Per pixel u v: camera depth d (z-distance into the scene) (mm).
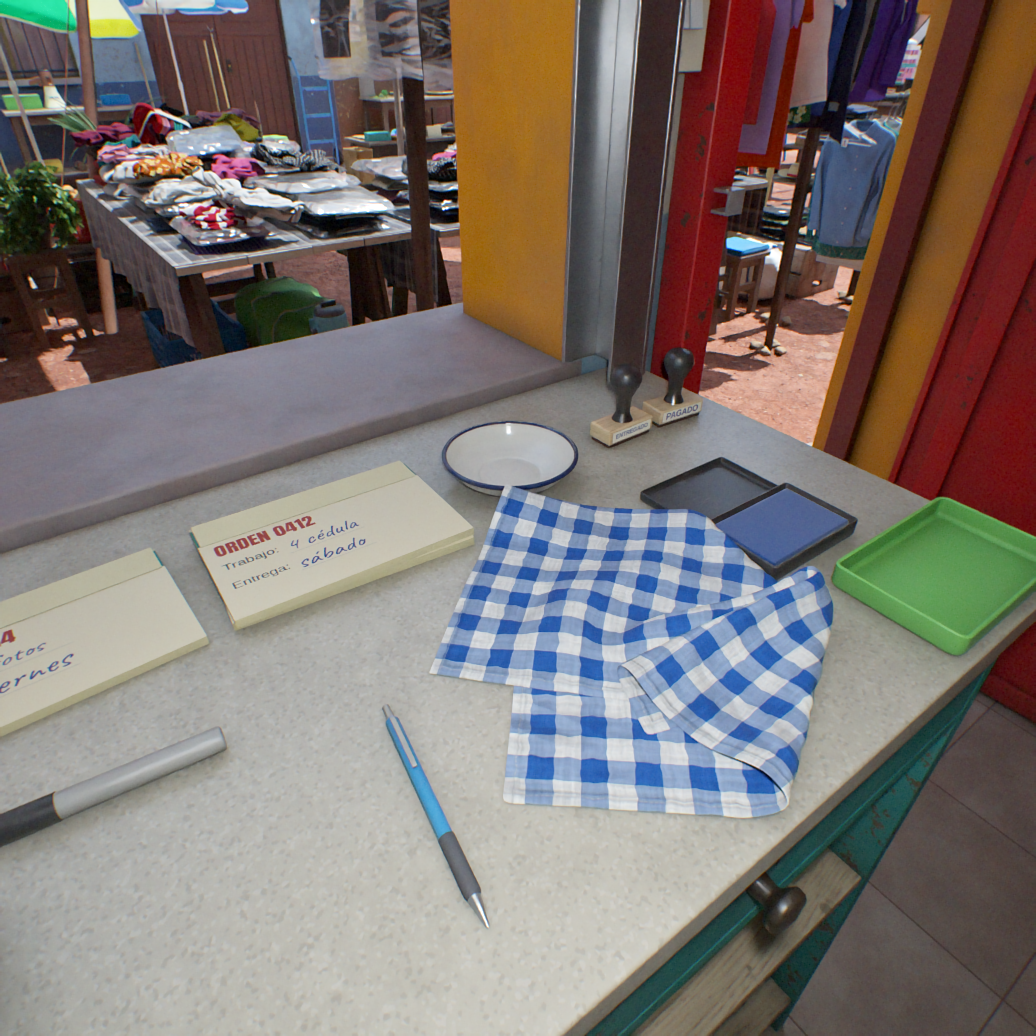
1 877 333
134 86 7105
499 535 550
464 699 426
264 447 648
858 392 1605
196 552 548
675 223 801
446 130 6140
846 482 636
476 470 642
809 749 396
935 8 1253
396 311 3117
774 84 2393
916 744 552
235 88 7699
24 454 637
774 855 360
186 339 2099
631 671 421
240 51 7562
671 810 363
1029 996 1097
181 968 301
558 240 753
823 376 3153
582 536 554
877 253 1491
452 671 443
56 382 3096
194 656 455
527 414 750
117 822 358
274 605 475
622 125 682
